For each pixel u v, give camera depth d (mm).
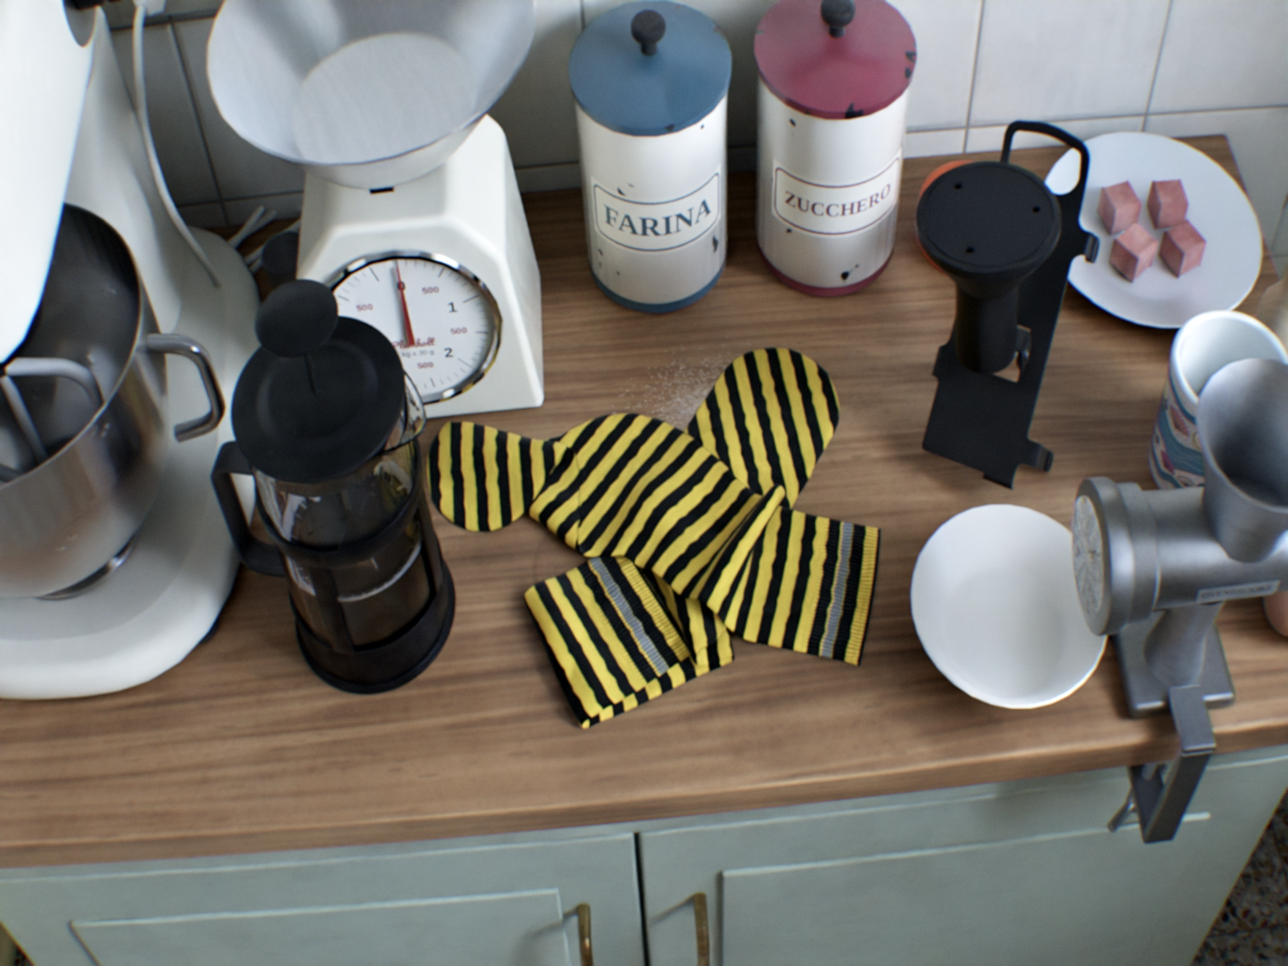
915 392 1079
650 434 1066
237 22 940
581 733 952
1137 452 1043
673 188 1042
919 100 1165
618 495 1040
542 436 1074
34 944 1145
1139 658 946
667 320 1123
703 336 1114
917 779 939
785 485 1039
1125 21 1123
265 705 971
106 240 945
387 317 1009
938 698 953
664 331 1118
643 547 1010
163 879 1078
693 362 1102
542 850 1079
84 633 962
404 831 938
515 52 917
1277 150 1221
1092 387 1074
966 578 993
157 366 912
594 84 1019
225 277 1117
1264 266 1127
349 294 991
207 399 1056
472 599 1007
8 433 1011
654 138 1009
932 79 1152
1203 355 1006
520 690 970
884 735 941
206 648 995
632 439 1065
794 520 1024
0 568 876
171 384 1065
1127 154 1176
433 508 1046
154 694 979
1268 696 940
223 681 982
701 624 971
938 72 1147
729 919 1173
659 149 1016
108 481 879
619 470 1051
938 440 1029
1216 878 1213
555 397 1091
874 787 942
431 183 971
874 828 1093
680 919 1176
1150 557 830
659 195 1044
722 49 1036
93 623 966
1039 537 985
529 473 1038
